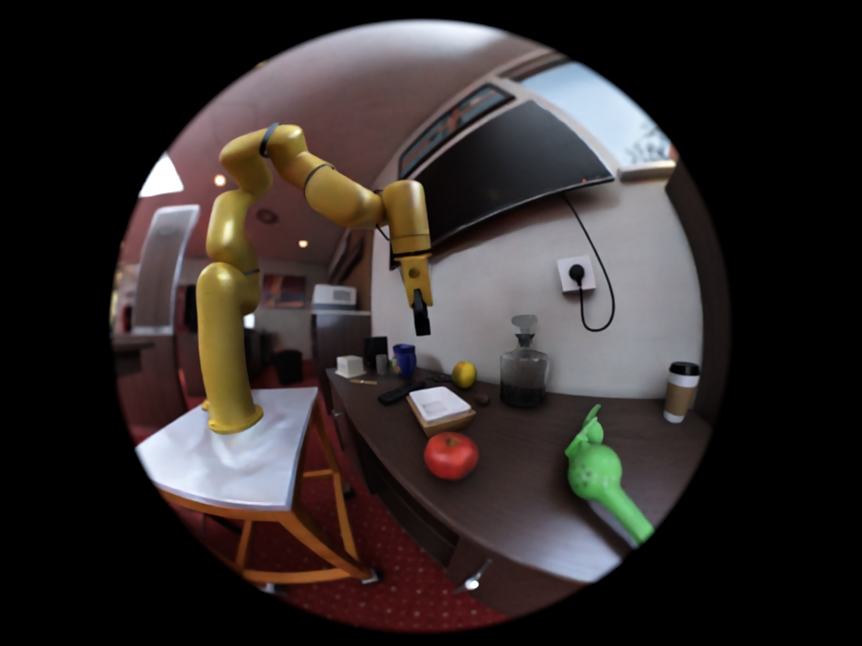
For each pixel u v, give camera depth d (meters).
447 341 0.602
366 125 0.624
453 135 0.454
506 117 0.194
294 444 0.144
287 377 1.562
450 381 0.498
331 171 0.135
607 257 0.187
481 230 0.461
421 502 0.103
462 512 0.080
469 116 0.344
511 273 0.400
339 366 0.587
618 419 0.112
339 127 0.571
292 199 1.295
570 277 0.253
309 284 3.400
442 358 0.622
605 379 0.201
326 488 0.380
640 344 0.136
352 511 0.299
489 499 0.089
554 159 0.168
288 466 0.101
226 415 0.109
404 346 0.646
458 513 0.079
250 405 0.163
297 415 0.222
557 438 0.148
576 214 0.203
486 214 0.363
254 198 0.157
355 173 1.214
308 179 0.141
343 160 0.983
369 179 1.354
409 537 0.218
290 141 0.090
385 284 0.996
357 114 0.484
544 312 0.334
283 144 0.087
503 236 0.403
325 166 0.140
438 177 0.492
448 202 0.467
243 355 0.172
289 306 3.044
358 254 1.364
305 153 0.137
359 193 0.157
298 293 3.197
